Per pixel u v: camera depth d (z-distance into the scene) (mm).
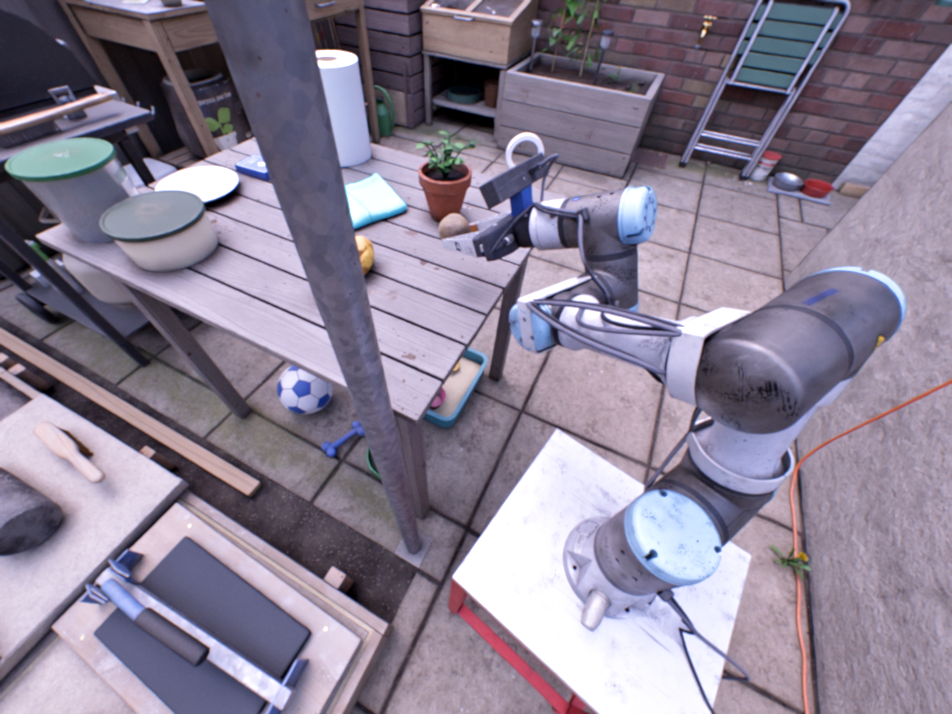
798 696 881
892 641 785
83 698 749
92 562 843
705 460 400
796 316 256
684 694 451
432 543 1059
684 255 1983
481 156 2648
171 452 1206
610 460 1238
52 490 938
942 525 783
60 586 813
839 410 1179
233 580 833
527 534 557
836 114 2271
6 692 753
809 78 2220
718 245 2050
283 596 835
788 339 239
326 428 1272
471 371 1401
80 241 706
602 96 2239
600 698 445
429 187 712
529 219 485
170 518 928
